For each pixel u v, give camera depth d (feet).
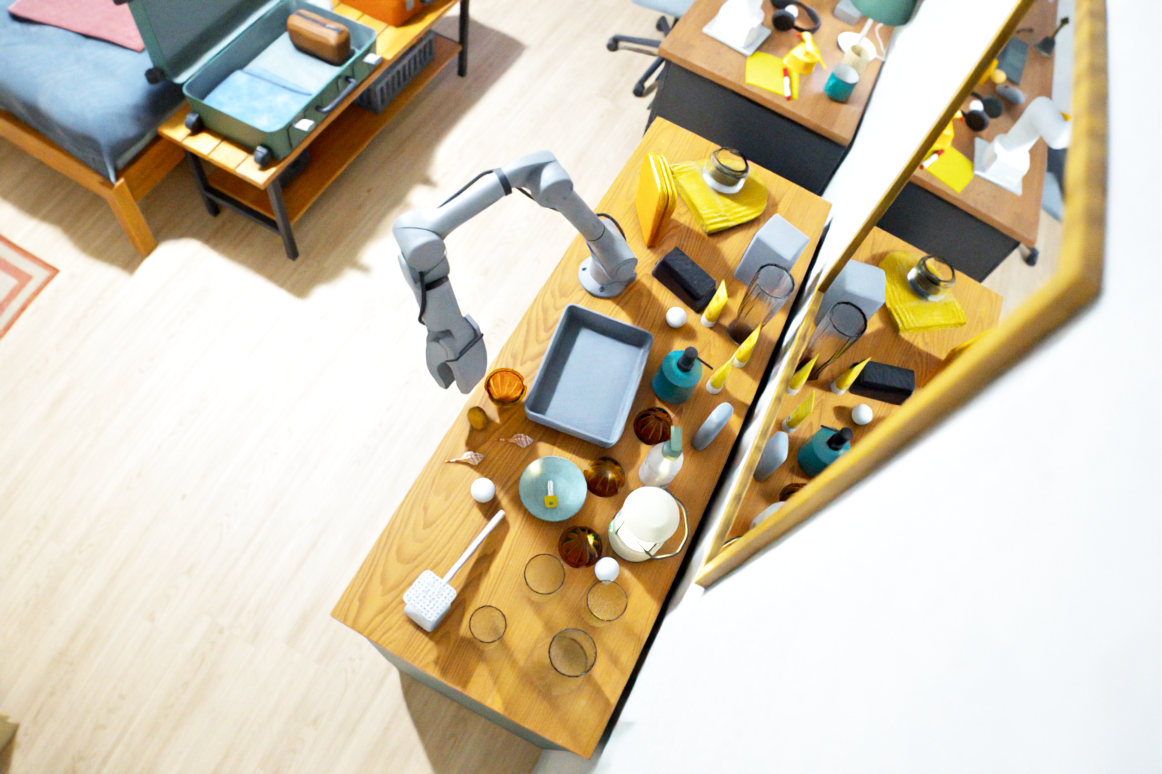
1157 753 0.681
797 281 5.600
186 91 6.739
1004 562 1.217
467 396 7.840
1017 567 1.169
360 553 6.891
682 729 2.659
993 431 1.510
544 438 4.668
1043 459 1.256
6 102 6.719
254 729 5.979
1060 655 0.942
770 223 5.124
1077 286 1.313
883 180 4.479
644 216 5.387
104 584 6.275
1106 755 0.755
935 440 1.803
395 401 7.674
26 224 7.844
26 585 6.100
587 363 4.952
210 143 6.942
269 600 6.529
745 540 2.996
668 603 4.475
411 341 8.026
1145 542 0.885
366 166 9.035
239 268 8.076
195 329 7.641
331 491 7.117
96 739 5.638
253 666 6.229
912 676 1.318
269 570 6.655
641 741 3.180
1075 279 1.303
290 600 6.566
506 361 4.873
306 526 6.914
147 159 7.254
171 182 8.458
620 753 3.458
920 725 1.197
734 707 2.233
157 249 8.004
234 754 5.845
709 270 5.502
